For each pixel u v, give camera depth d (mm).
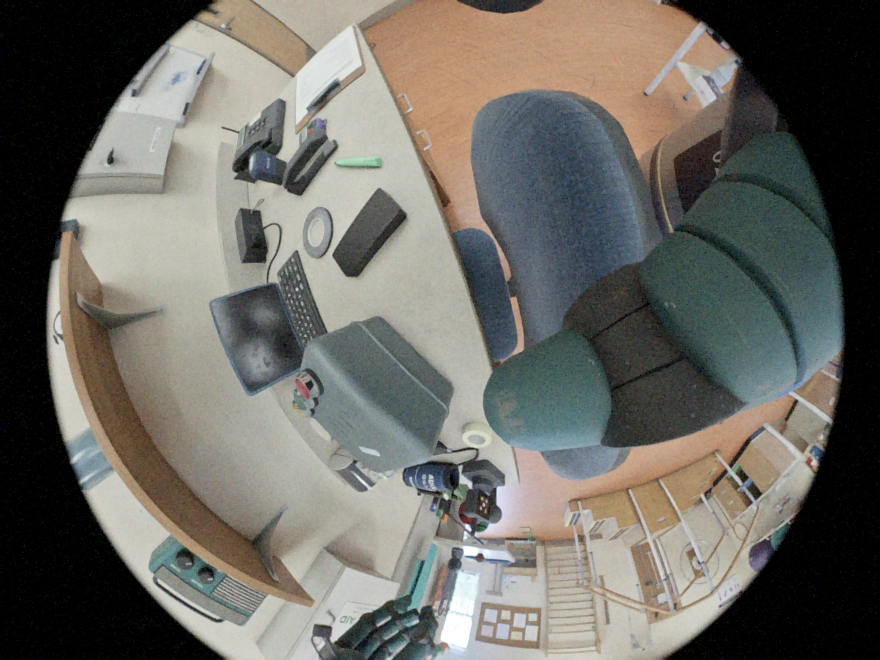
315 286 293
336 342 166
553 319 126
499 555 534
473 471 295
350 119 169
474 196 770
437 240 207
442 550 632
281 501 235
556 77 362
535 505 1472
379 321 248
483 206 201
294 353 342
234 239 275
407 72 526
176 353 139
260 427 280
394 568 365
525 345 298
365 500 459
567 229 72
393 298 250
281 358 315
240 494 161
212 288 233
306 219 247
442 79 523
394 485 615
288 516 226
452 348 248
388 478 379
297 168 182
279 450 300
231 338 230
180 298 156
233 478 167
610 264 60
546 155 59
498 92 502
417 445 149
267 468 250
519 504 1531
